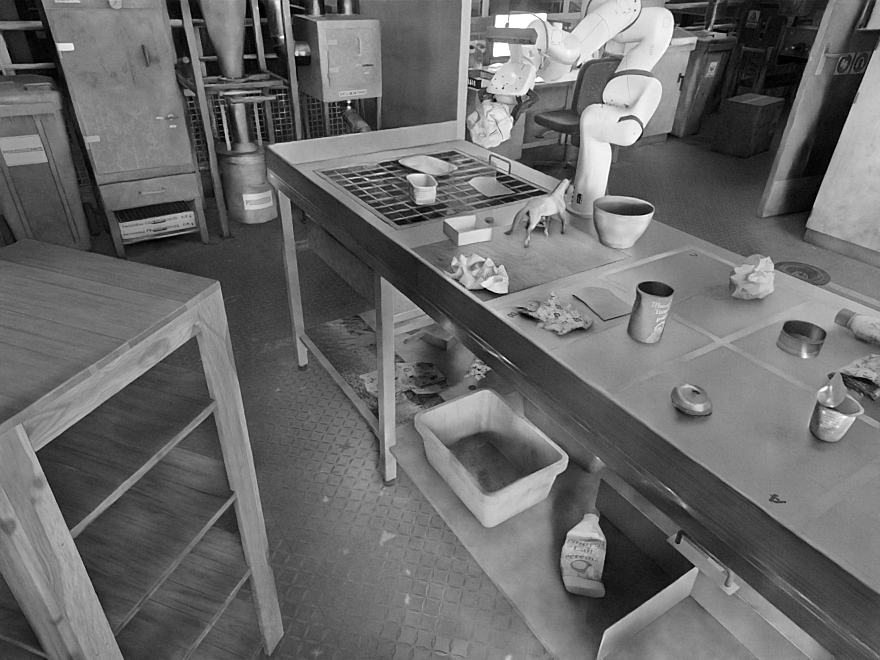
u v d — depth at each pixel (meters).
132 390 1.149
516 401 2.198
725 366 1.198
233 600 1.615
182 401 1.125
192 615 1.289
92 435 1.044
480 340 1.260
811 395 1.127
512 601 1.528
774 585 0.807
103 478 0.962
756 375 1.175
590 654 1.421
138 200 3.372
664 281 1.501
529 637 1.638
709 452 0.990
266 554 1.442
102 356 0.864
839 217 3.703
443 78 3.590
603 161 1.771
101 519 1.194
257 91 3.626
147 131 3.235
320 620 1.663
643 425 0.927
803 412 1.084
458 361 2.402
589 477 1.891
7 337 0.899
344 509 1.987
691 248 1.673
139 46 3.047
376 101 4.073
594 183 1.803
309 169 2.173
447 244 1.654
